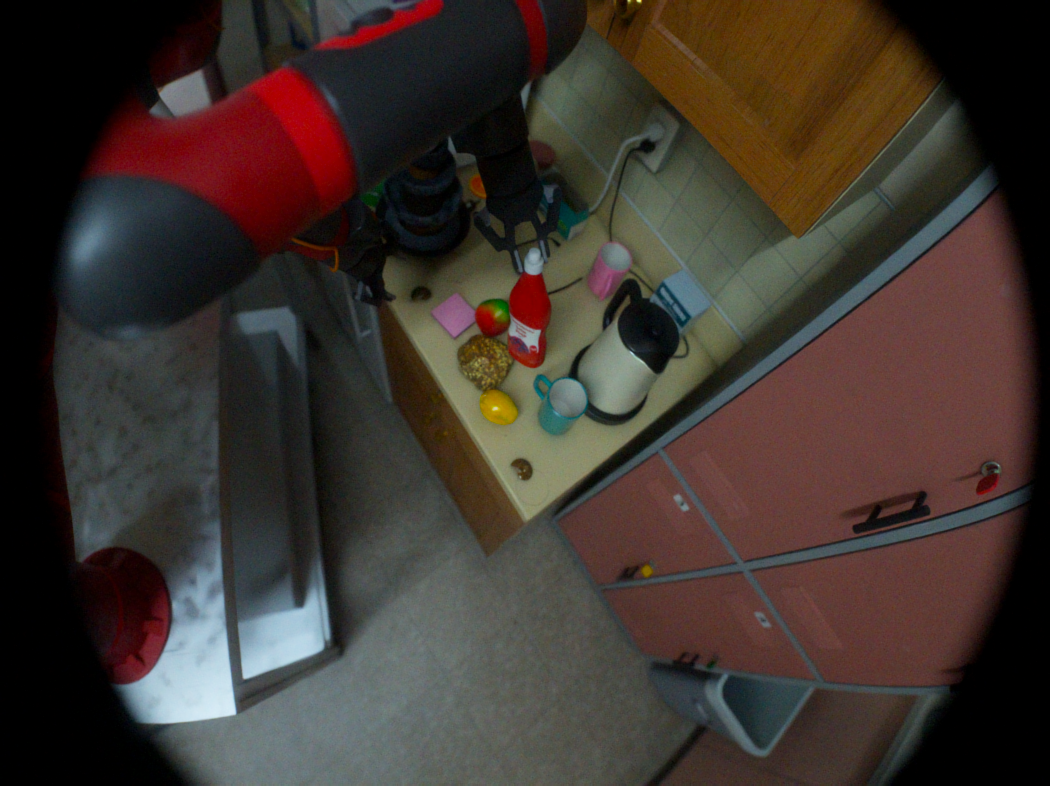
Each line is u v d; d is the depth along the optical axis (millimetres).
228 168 218
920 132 476
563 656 1570
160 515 659
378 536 1585
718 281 971
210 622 622
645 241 1077
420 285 964
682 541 993
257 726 1263
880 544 569
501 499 1006
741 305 950
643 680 1597
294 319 1667
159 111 439
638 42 551
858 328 479
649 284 1121
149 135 199
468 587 1589
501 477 844
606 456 910
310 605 1320
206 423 732
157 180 195
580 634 1613
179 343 772
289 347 1621
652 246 1067
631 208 1068
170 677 575
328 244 583
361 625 1460
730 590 922
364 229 615
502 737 1424
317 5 958
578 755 1450
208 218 214
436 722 1398
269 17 1667
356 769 1287
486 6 303
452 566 1604
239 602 1190
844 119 406
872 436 518
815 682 810
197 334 787
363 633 1452
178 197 202
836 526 622
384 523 1606
